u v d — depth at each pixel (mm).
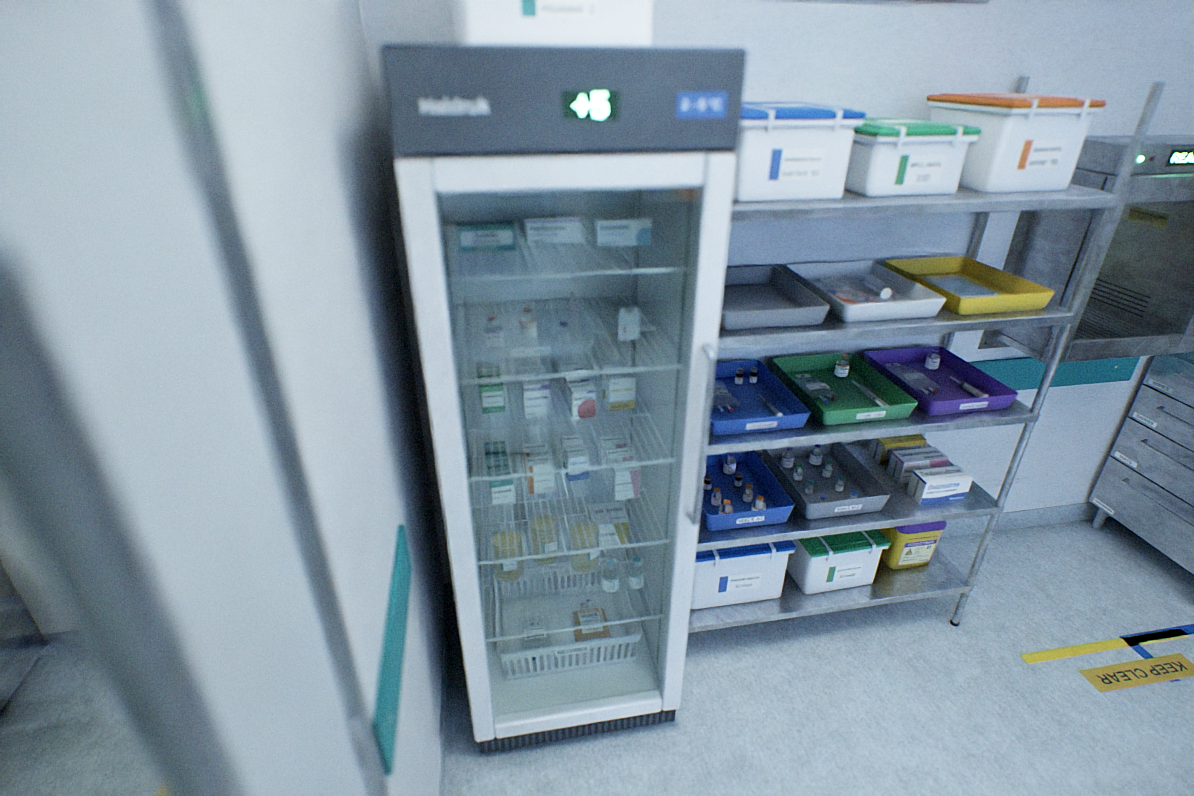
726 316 1647
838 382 2130
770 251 2038
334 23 1202
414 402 1963
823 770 1900
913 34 1806
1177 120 2082
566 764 1912
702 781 1869
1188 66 2002
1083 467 2783
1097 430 2691
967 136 1567
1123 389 2607
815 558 2153
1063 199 1620
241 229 611
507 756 1933
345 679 865
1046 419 2607
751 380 2112
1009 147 1605
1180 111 2069
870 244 2090
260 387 638
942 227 2109
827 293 1782
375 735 1030
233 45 654
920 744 1974
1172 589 2559
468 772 1889
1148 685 2165
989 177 1644
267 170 730
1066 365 2472
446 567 2400
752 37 1734
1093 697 2123
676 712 2066
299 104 896
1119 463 2696
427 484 2133
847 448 2435
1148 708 2088
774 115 1448
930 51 1837
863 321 1740
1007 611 2452
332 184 1066
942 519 2097
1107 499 2762
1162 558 2718
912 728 2021
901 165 1578
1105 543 2800
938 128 1558
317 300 903
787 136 1486
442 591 2330
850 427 1877
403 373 1763
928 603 2486
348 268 1138
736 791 1844
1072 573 2635
